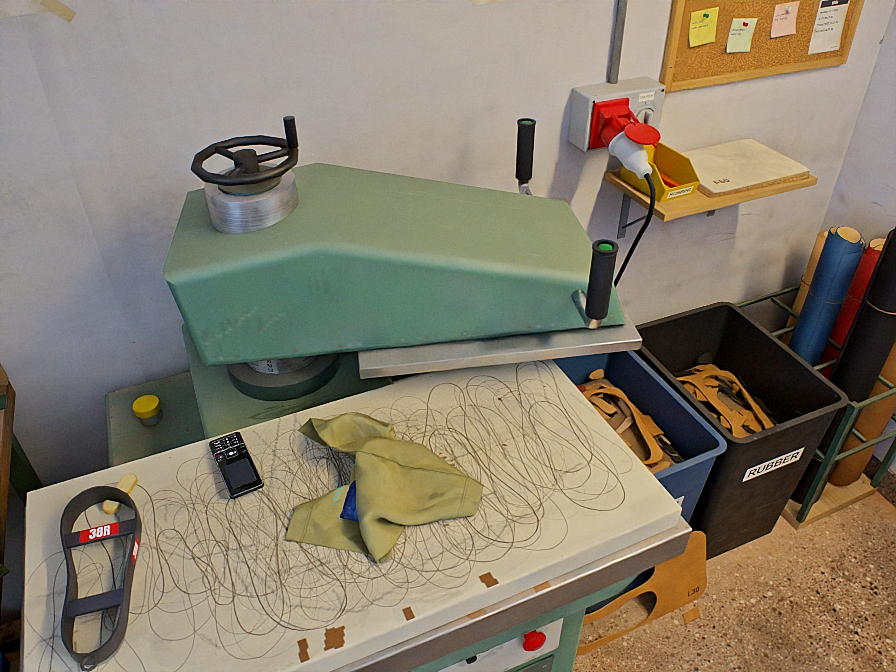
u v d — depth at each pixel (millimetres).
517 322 1155
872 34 1811
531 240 1180
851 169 2035
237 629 851
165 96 1217
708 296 2158
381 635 848
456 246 1102
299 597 886
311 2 1226
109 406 1425
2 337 1340
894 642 1822
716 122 1767
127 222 1315
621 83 1556
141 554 936
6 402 1316
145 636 843
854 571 1997
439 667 979
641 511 985
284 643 837
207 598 885
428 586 897
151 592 891
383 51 1328
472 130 1502
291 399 1246
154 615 866
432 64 1381
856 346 1794
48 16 1077
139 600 882
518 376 1214
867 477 2226
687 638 1851
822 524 2130
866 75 1889
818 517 2126
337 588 896
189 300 1038
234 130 1299
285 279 1041
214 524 975
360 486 977
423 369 1140
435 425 1123
